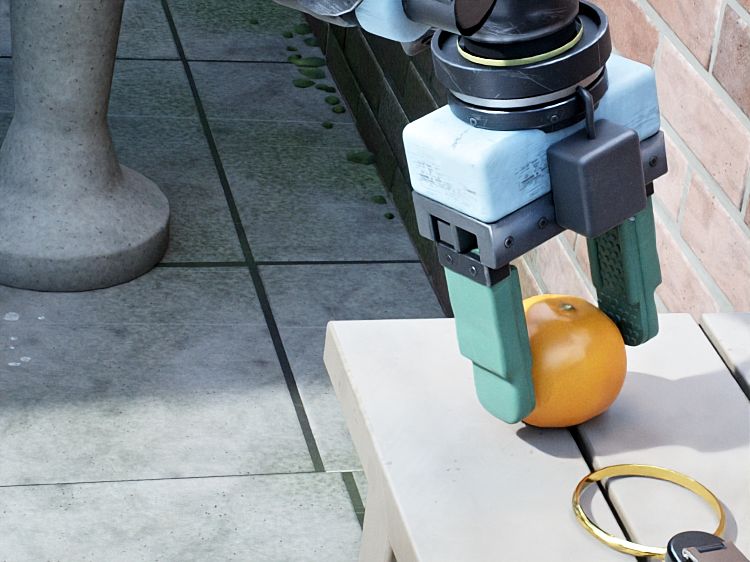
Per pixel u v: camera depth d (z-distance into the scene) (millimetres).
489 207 788
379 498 848
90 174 2412
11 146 2406
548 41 788
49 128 2380
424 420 878
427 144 799
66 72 2345
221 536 2018
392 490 830
